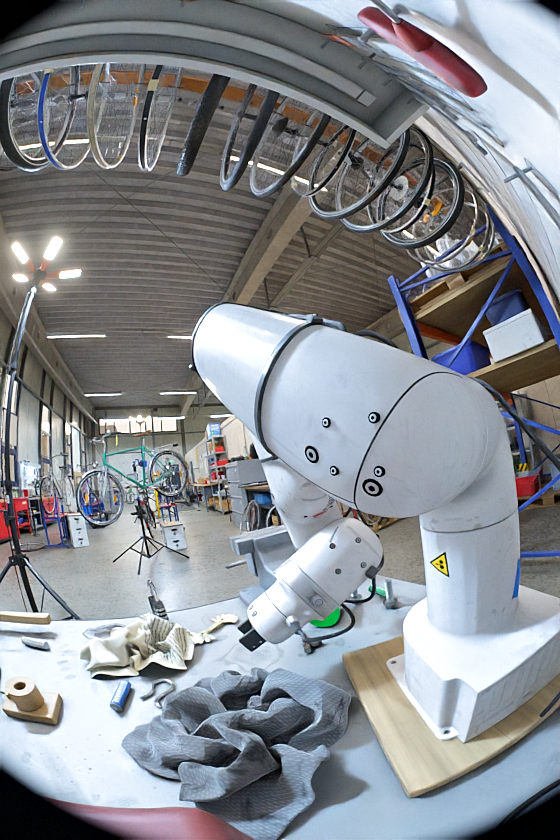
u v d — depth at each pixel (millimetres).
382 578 425
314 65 194
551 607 103
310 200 1138
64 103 1011
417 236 3854
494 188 711
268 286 7274
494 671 77
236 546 446
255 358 145
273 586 241
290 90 219
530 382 2507
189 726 106
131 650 211
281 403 125
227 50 152
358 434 97
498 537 129
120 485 2699
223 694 149
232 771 51
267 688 145
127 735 69
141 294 6234
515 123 78
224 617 347
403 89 242
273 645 267
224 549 3423
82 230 3422
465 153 618
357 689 153
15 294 3688
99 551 3173
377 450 92
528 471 2695
